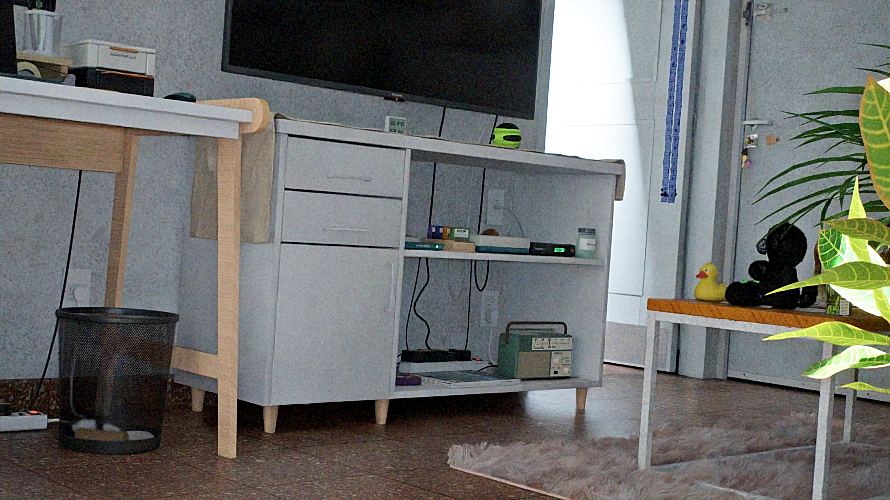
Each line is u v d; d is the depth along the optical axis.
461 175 3.914
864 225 1.139
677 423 3.589
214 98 3.290
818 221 4.604
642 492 2.379
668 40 4.991
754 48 4.838
